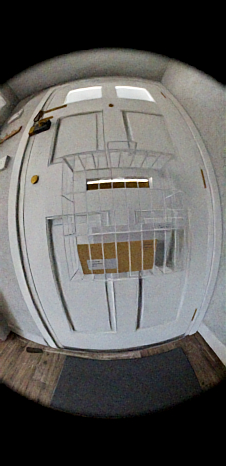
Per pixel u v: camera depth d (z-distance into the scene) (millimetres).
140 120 379
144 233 308
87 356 419
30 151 374
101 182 436
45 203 398
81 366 327
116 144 384
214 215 402
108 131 378
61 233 414
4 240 402
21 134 356
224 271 395
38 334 448
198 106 234
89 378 242
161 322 463
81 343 454
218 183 399
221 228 402
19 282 404
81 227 414
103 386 189
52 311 433
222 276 404
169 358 326
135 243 299
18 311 433
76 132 381
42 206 398
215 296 425
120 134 380
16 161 361
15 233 387
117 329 460
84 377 245
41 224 403
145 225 296
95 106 359
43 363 277
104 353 452
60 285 436
